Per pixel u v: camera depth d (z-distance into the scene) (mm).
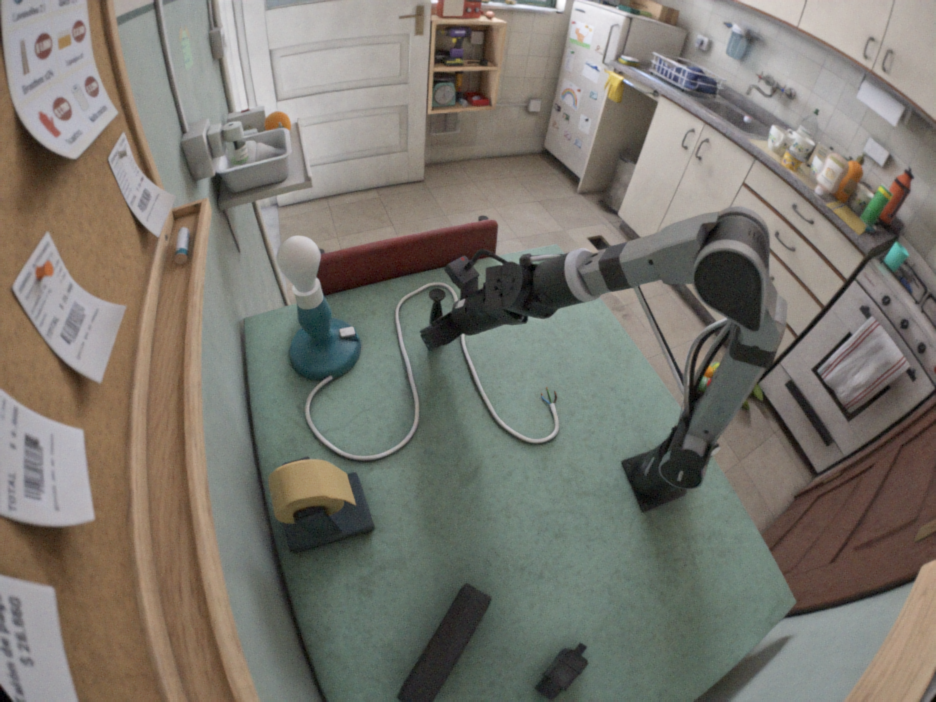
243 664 160
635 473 562
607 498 553
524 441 602
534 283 448
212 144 508
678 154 1655
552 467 579
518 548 500
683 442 432
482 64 1925
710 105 1627
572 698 373
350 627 413
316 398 611
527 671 396
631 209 2080
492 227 813
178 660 148
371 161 2148
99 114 198
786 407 1445
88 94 183
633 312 1857
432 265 816
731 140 1361
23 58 89
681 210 1756
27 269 129
